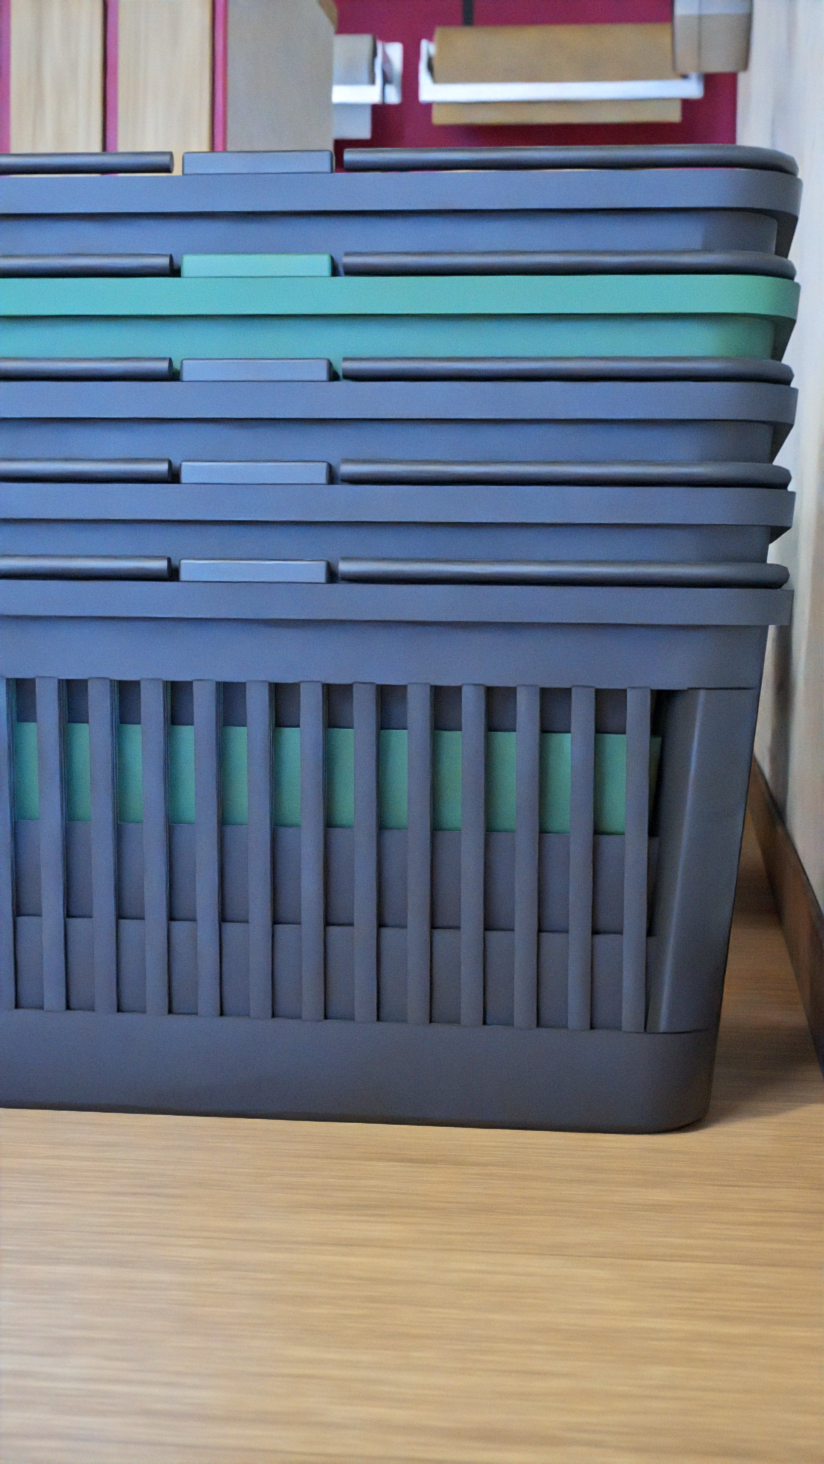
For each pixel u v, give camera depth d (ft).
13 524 2.968
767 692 6.725
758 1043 3.638
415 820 2.948
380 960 2.997
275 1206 2.618
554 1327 2.192
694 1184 2.743
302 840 2.972
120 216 2.927
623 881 2.952
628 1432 1.915
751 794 7.469
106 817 3.001
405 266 2.856
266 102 7.212
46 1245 2.448
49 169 2.908
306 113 7.944
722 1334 2.177
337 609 2.892
